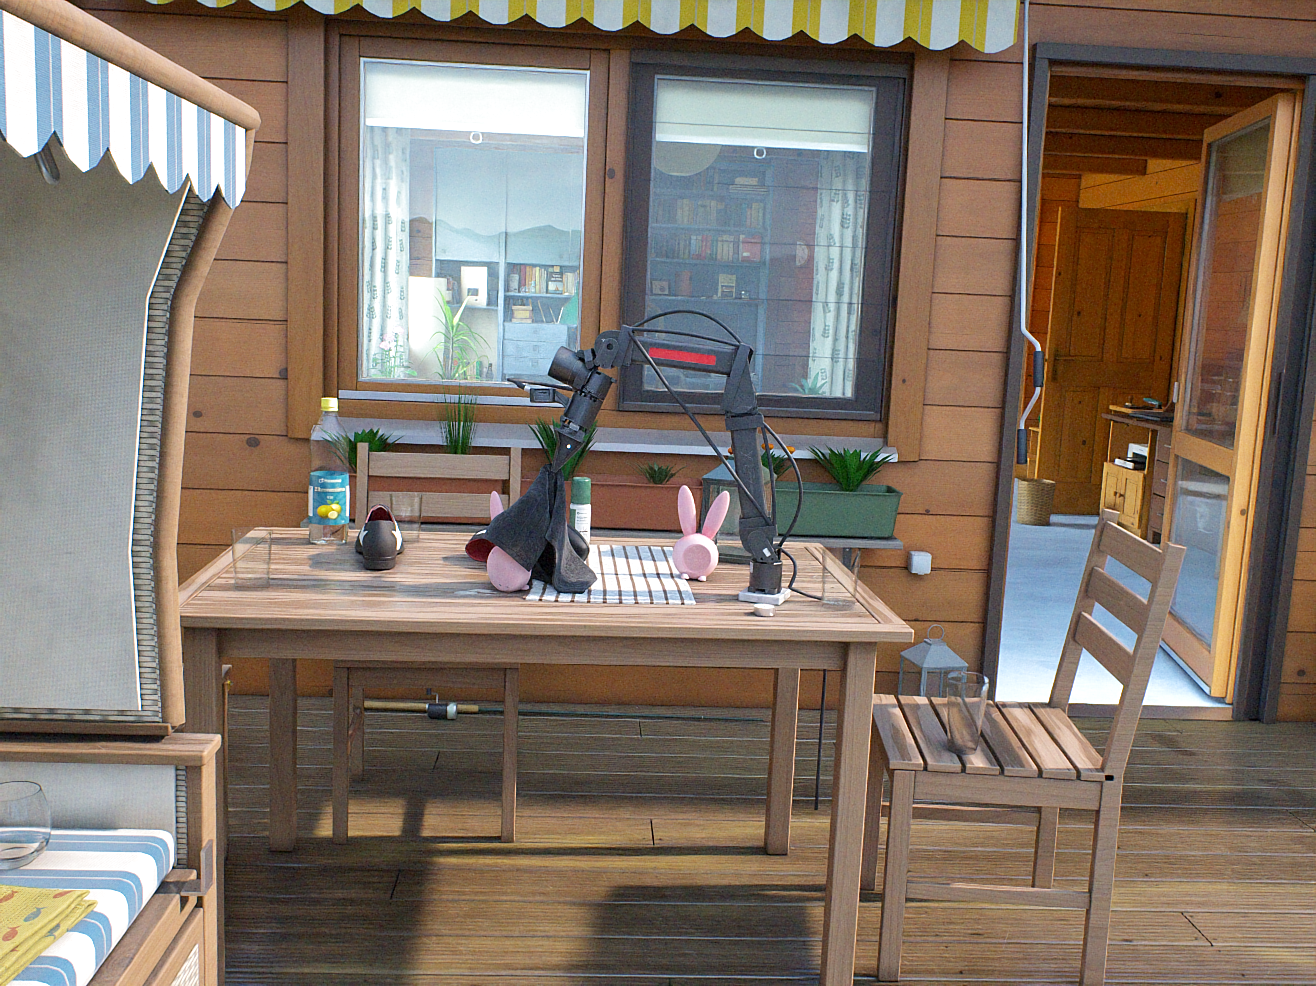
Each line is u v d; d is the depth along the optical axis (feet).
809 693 13.445
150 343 5.689
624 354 7.573
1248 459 13.834
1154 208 28.329
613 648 7.359
